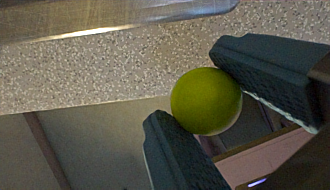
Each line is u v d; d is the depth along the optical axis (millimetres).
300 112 51
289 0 166
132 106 1223
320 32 177
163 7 167
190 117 70
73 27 174
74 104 212
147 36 180
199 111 68
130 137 1324
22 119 1146
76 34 178
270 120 1064
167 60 190
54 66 194
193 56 188
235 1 164
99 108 1232
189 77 75
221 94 67
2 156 991
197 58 189
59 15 172
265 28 176
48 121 1278
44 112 1249
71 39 182
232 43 63
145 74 196
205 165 67
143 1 166
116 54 188
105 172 1464
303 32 177
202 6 166
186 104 70
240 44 59
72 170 1460
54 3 168
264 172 279
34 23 175
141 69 194
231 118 70
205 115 68
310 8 169
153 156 59
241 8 169
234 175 303
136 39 182
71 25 173
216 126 70
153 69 194
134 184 1514
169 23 175
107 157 1402
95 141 1342
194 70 78
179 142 67
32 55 189
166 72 195
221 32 178
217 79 70
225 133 1300
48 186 1292
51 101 210
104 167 1443
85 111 1242
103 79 199
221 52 65
